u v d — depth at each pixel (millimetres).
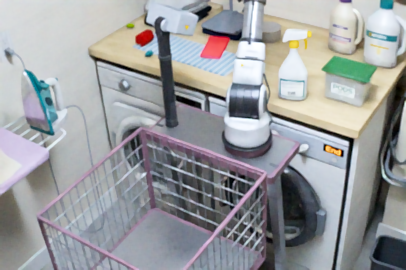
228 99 1803
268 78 2192
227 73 2231
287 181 2161
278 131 2114
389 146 2471
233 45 2432
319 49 2368
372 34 2167
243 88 1792
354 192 2107
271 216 2008
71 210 2737
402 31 2318
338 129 1932
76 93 2528
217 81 2192
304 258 2411
